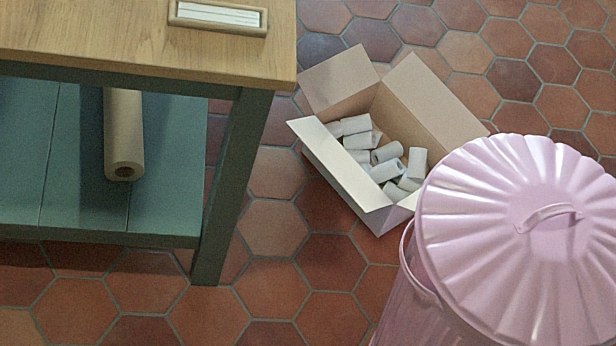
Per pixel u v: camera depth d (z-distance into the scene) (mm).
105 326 2413
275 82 1987
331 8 3207
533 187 2177
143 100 2560
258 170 2788
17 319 2359
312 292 2630
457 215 2113
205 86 2023
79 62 1883
